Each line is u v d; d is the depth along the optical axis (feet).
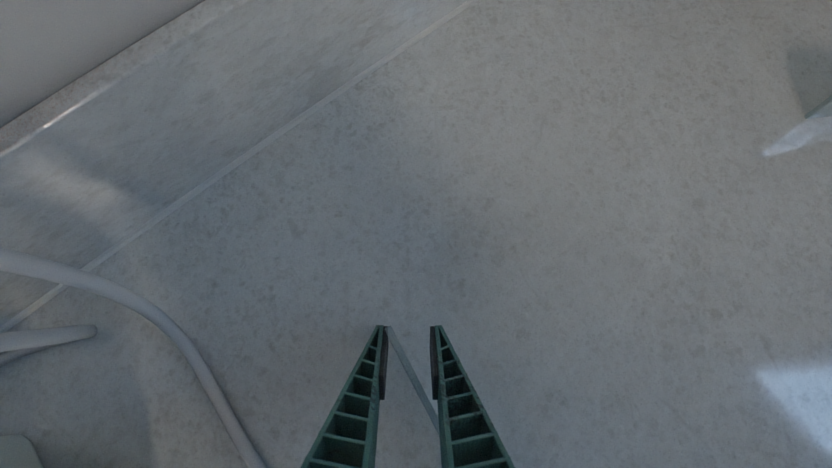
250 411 0.697
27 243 0.651
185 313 0.748
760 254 0.764
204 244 0.786
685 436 0.674
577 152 0.832
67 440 0.686
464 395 0.502
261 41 0.668
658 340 0.721
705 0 0.944
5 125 0.543
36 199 0.608
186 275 0.769
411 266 0.767
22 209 0.604
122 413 0.698
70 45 0.530
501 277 0.759
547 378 0.706
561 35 0.918
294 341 0.730
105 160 0.638
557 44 0.911
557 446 0.674
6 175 0.553
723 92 0.869
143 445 0.683
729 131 0.841
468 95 0.875
